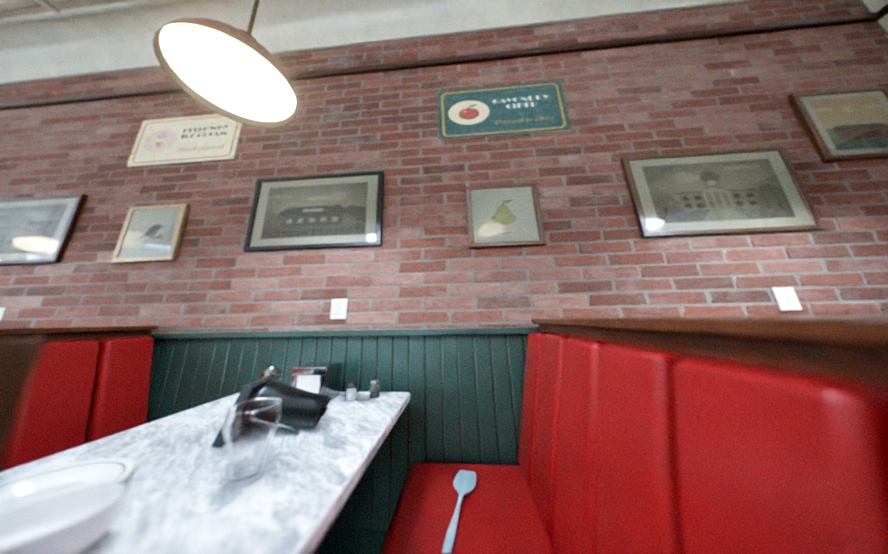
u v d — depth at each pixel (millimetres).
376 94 1401
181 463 468
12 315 1212
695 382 259
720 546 214
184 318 1127
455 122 1290
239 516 337
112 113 1547
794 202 1014
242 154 1362
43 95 1656
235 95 644
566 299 1004
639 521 302
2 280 1273
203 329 1106
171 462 472
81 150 1486
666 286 984
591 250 1049
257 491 387
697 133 1155
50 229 1318
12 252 1298
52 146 1515
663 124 1184
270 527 318
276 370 874
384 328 1037
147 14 1490
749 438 206
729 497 213
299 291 1117
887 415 153
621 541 325
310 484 401
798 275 953
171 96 1546
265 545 293
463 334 967
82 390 820
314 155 1321
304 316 1080
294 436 569
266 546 292
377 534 830
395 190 1214
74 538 271
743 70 1226
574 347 538
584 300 997
